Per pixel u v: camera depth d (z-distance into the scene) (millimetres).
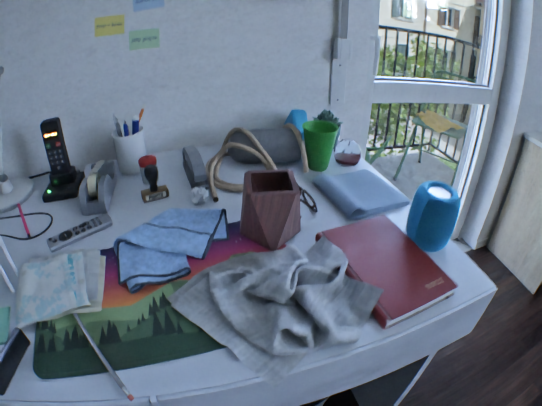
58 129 658
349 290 483
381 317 426
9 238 569
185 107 857
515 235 1464
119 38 709
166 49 762
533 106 1265
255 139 774
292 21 812
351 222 637
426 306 451
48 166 810
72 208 668
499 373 1013
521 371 991
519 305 1299
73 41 671
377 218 613
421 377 1072
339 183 732
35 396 305
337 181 737
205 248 559
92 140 820
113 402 325
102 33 686
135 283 474
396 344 427
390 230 582
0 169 662
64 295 434
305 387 413
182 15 728
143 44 736
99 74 739
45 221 625
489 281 486
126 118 822
